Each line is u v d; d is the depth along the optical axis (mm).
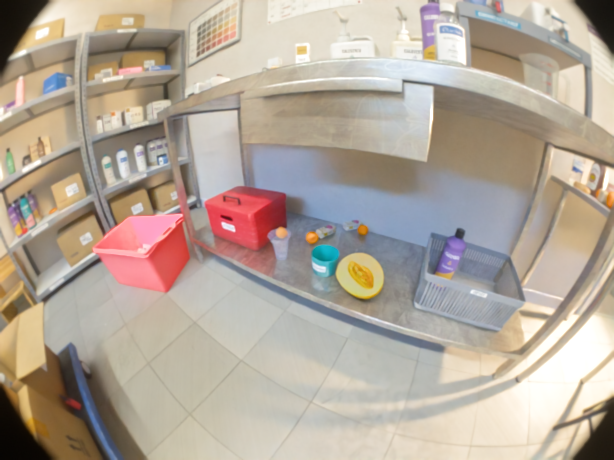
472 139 669
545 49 173
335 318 853
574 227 461
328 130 405
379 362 653
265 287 1016
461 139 698
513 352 390
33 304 448
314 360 678
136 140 1397
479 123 619
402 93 299
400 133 338
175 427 370
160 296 895
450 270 639
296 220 1214
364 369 634
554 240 564
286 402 528
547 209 553
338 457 353
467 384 489
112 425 261
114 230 931
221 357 661
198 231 1107
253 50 940
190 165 1673
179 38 1113
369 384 578
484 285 684
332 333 785
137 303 823
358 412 489
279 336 771
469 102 374
